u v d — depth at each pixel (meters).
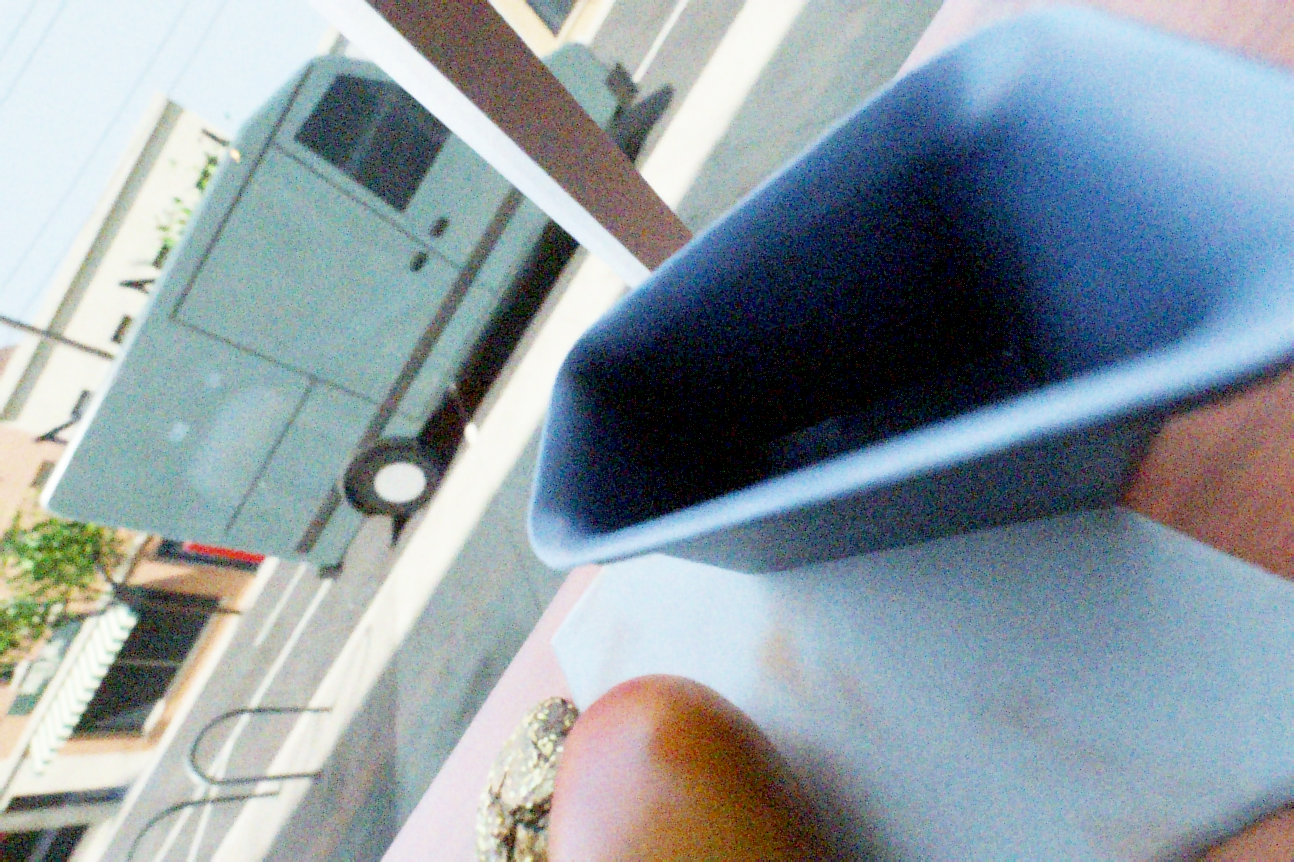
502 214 3.542
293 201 2.903
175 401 2.994
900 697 0.171
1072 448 0.105
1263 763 0.112
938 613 0.173
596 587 0.331
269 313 3.063
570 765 0.166
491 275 3.692
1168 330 0.092
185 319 2.862
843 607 0.199
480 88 0.234
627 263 0.340
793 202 0.154
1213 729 0.119
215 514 3.364
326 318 3.237
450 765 0.370
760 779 0.143
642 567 0.304
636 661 0.273
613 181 0.288
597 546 0.141
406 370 3.633
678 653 0.253
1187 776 0.119
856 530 0.164
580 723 0.182
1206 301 0.078
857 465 0.089
